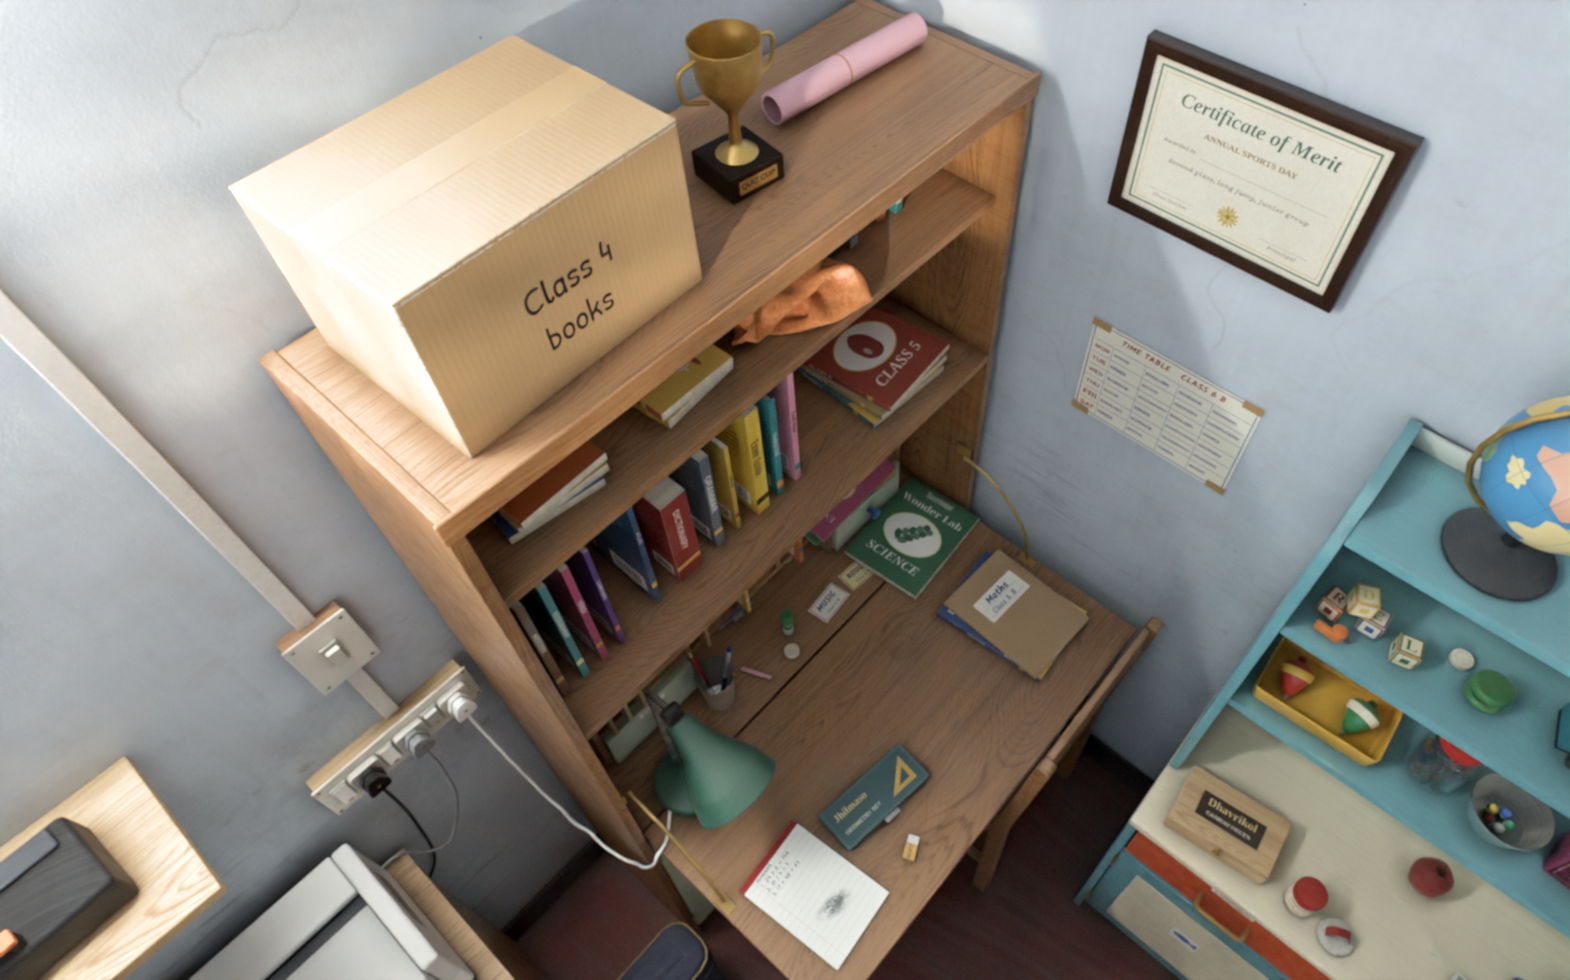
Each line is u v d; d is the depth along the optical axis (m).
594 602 1.353
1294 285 1.269
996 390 1.872
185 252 0.915
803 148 1.219
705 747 1.494
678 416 1.218
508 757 1.698
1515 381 1.170
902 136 1.234
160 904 1.069
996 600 1.974
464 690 1.560
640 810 1.746
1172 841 1.791
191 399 0.995
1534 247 1.063
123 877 1.062
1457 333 1.181
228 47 0.853
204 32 0.833
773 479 1.532
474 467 0.928
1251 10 1.107
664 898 2.152
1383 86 1.063
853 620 1.969
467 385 0.880
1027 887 2.374
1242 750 1.891
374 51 0.950
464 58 1.026
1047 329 1.669
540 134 0.903
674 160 0.944
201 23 0.828
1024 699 1.869
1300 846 1.785
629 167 0.901
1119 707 2.317
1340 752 1.553
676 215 0.988
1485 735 1.308
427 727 1.536
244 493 1.101
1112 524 1.889
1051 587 2.013
